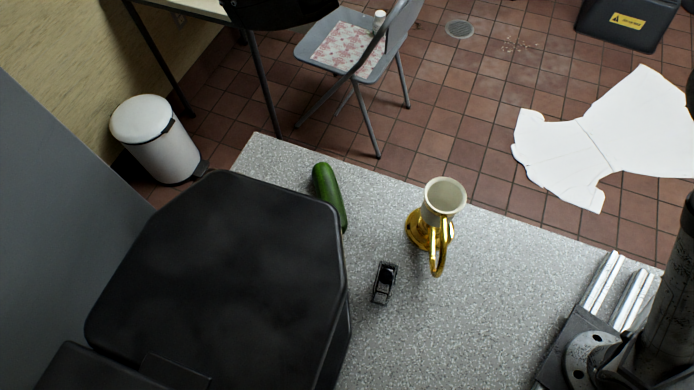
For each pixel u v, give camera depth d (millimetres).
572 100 1908
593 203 1630
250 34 1243
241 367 249
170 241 292
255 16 407
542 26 2169
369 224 640
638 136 1788
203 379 239
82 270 481
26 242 396
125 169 1713
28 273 410
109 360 245
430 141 1816
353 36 1515
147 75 1649
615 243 1550
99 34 1370
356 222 643
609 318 558
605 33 2075
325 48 1488
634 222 1591
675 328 336
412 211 644
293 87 2004
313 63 1454
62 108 1334
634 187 1668
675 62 2011
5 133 340
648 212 1610
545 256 605
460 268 600
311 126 1879
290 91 1992
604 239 1560
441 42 2130
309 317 263
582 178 1690
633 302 551
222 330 260
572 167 1718
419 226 616
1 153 343
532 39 2121
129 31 1486
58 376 240
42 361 469
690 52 2043
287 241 289
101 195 470
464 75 2008
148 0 1243
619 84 1944
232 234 293
